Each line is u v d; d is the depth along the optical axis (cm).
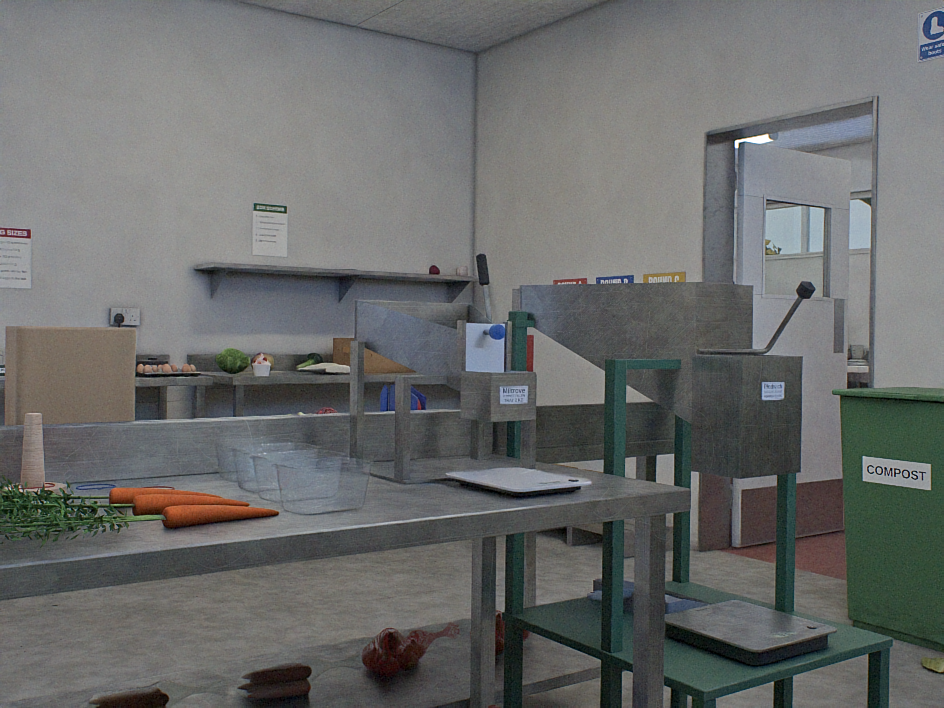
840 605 398.3
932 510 339.6
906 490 347.2
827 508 545.6
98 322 521.3
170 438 179.9
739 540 504.1
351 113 604.9
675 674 183.3
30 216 501.3
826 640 199.3
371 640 270.0
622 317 211.7
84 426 171.2
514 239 622.6
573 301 217.6
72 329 178.7
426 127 636.1
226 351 525.0
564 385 582.6
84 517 126.0
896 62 410.1
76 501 152.1
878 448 355.5
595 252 560.8
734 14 479.7
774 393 198.4
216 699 224.9
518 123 619.6
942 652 339.3
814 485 538.6
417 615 376.5
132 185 530.2
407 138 628.1
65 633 348.6
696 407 202.3
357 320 191.6
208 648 333.9
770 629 199.0
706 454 200.1
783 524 226.6
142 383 466.7
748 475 194.4
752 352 212.0
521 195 616.8
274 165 576.6
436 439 213.0
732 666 188.2
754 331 508.0
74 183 513.2
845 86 429.7
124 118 527.2
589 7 564.0
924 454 341.3
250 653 329.2
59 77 508.1
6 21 493.4
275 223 577.2
